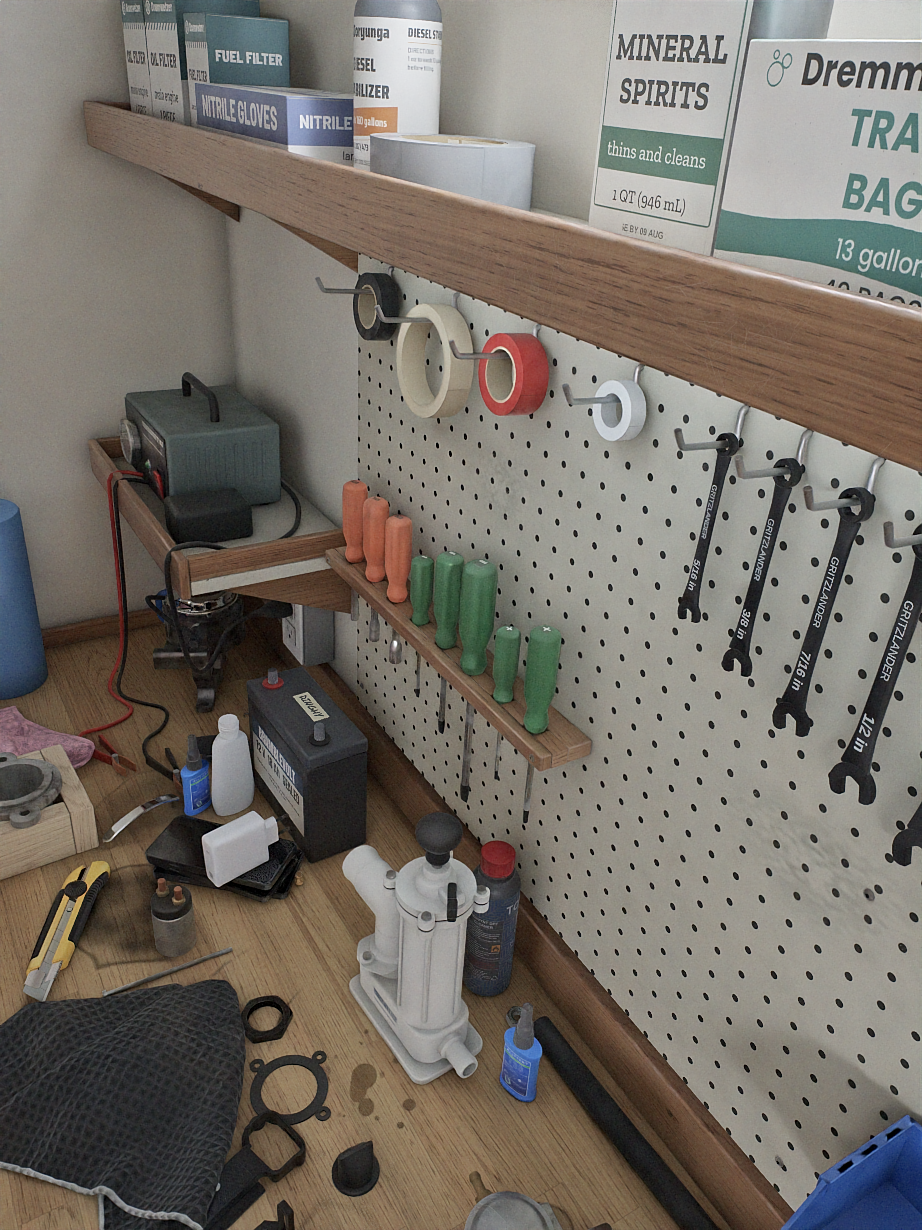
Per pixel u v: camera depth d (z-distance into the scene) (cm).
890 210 39.6
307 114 83.1
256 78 103.2
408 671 113.7
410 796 122.2
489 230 54.0
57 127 126.4
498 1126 89.0
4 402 137.4
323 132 84.5
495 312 83.3
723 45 48.4
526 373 75.9
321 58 106.2
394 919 94.2
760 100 44.2
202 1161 82.0
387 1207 82.2
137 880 112.6
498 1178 84.9
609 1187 84.8
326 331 119.7
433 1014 91.2
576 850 89.9
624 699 78.8
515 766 96.5
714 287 40.9
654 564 72.2
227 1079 88.5
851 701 59.2
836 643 59.3
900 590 54.7
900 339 34.1
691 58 50.1
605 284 46.7
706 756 71.6
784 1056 71.1
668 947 80.6
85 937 105.1
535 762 82.2
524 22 76.1
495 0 78.6
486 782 102.5
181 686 147.6
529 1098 91.0
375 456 109.5
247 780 122.6
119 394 144.9
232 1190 81.2
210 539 121.8
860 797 57.2
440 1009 91.1
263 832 108.9
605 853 85.8
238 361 149.9
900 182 39.0
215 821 122.1
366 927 108.5
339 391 120.1
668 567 70.9
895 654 53.6
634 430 68.6
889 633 55.9
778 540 61.5
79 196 131.0
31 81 122.9
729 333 40.7
